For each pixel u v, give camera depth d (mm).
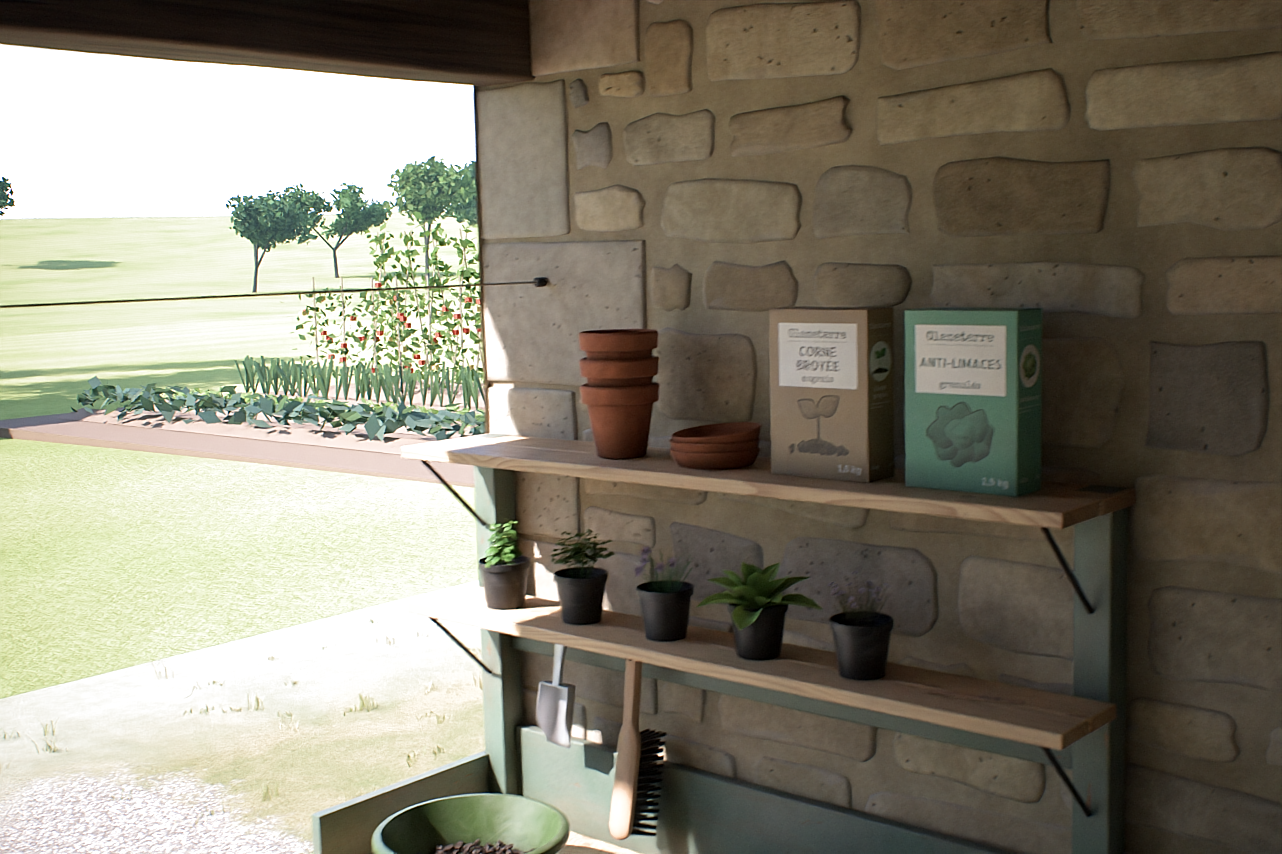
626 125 2340
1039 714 1803
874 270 2068
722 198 2225
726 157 2221
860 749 2169
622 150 2351
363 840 2411
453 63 2320
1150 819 1893
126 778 5353
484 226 2564
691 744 2383
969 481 1845
